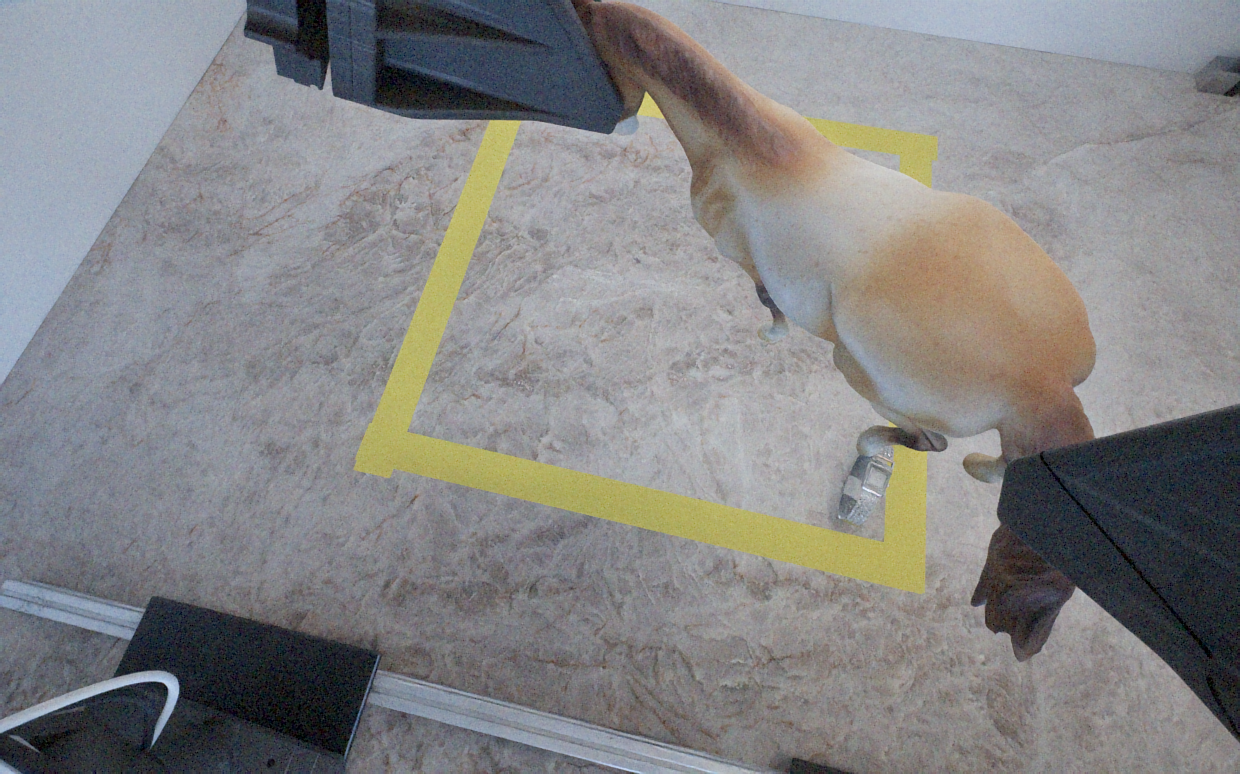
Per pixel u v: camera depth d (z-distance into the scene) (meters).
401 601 0.443
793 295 0.148
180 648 0.407
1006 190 0.582
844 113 0.618
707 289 0.541
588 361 0.515
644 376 0.509
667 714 0.415
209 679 0.400
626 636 0.434
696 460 0.482
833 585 0.446
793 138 0.147
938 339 0.117
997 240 0.117
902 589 0.445
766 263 0.158
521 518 0.465
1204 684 0.059
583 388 0.505
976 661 0.427
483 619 0.438
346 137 0.607
